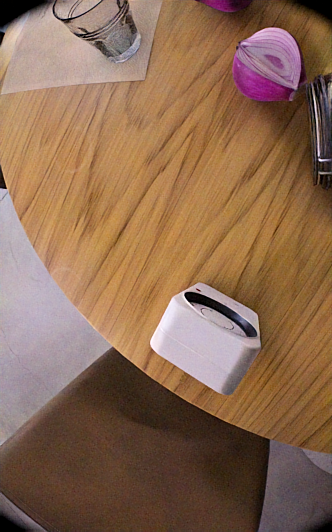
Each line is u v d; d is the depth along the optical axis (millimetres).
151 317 325
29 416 1417
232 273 292
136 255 326
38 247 371
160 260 317
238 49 233
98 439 428
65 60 340
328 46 242
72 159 345
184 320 183
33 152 365
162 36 297
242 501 394
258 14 261
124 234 329
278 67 223
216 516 369
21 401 1426
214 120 287
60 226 357
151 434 468
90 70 329
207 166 293
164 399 542
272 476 1026
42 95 355
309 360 274
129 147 319
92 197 339
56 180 355
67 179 349
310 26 245
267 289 282
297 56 209
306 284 270
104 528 321
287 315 278
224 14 272
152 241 318
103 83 325
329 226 260
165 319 191
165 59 298
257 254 283
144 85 308
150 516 352
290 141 265
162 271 317
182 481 411
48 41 348
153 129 309
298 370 278
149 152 312
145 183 316
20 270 1351
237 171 283
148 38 302
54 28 344
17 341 1395
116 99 320
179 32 290
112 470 395
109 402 490
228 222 290
